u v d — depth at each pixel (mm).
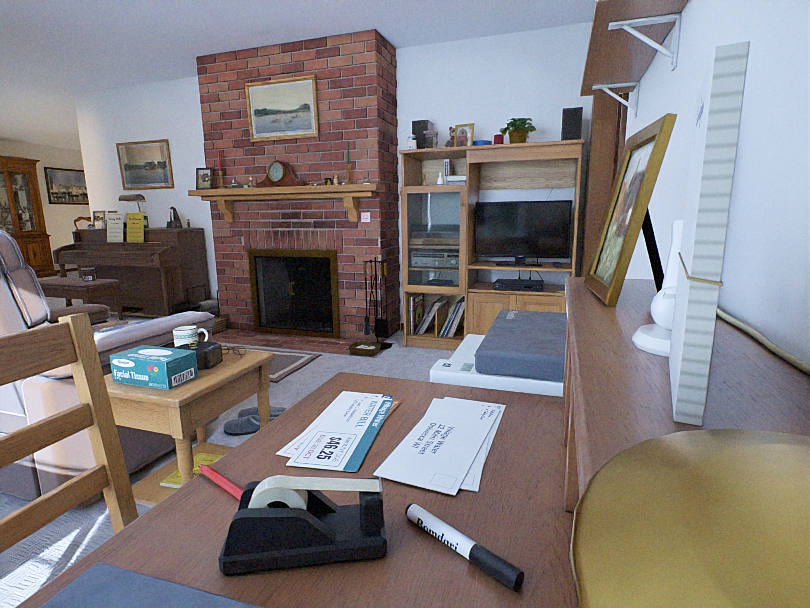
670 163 772
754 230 427
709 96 189
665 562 105
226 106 3814
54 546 1462
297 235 3823
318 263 4195
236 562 388
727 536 107
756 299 415
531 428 657
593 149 2825
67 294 3980
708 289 201
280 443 622
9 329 1465
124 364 1361
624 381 270
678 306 259
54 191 8619
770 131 404
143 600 342
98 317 2274
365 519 409
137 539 440
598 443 198
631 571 106
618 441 199
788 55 379
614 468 153
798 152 354
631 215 470
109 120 4820
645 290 579
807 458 136
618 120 3348
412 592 374
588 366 297
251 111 3725
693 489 127
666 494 128
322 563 405
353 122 3477
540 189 3549
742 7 485
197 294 4615
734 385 262
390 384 833
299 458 578
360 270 3694
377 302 3697
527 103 3463
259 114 3707
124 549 427
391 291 3875
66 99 5173
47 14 3010
